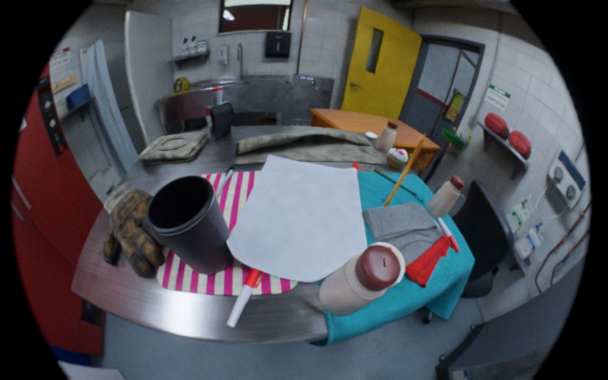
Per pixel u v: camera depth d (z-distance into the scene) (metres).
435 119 2.306
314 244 0.241
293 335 0.152
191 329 0.133
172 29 0.773
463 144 0.940
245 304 0.163
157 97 1.119
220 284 0.179
